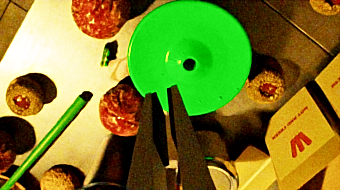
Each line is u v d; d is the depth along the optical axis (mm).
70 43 524
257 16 504
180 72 464
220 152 520
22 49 529
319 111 486
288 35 516
